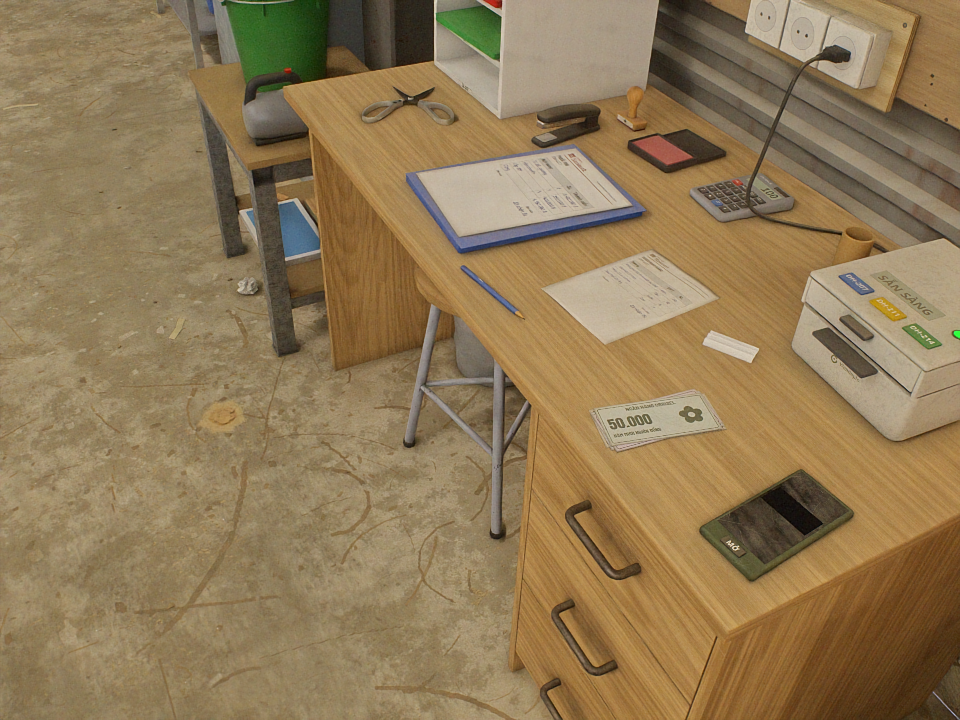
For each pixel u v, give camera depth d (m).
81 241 2.686
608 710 1.259
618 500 0.968
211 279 2.548
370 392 2.196
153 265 2.595
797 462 1.011
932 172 1.402
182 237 2.716
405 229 1.372
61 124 3.303
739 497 0.968
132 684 1.575
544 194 1.436
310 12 2.093
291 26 2.086
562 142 1.618
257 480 1.963
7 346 2.293
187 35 4.037
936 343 0.980
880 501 0.968
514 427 1.822
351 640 1.661
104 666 1.601
